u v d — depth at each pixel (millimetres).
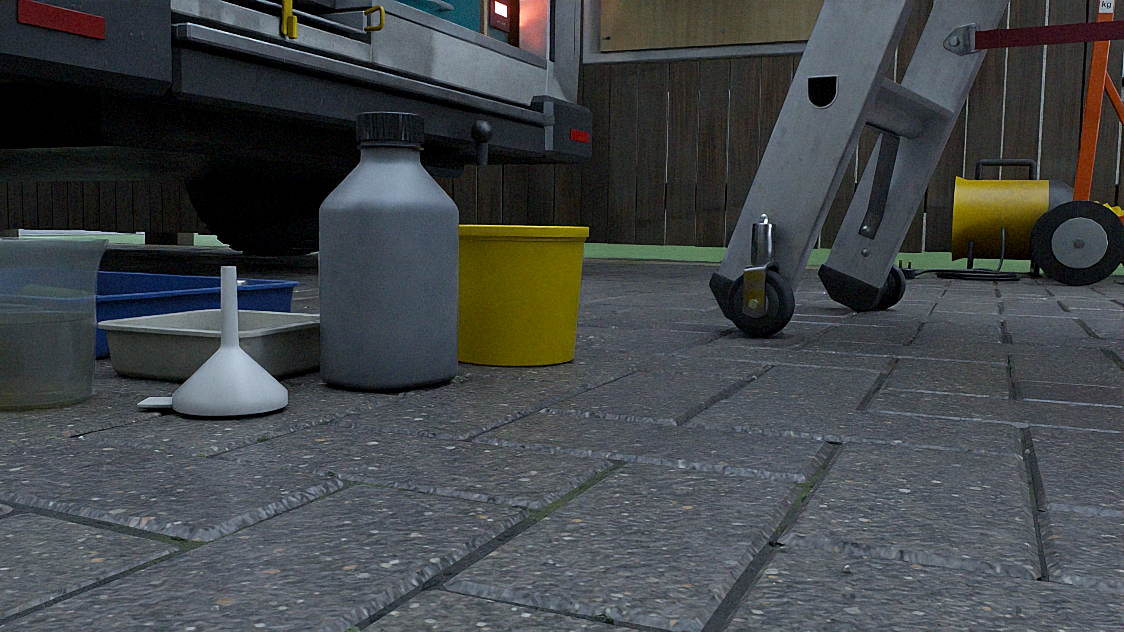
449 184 3607
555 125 2653
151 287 1139
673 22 2566
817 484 473
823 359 913
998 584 340
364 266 683
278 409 631
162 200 4198
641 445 548
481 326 823
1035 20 2780
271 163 2063
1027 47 2795
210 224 3194
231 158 1906
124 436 547
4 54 1162
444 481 467
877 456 524
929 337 1118
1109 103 2722
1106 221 2200
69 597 319
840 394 730
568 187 3415
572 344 860
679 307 1451
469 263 820
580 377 778
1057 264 2251
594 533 391
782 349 985
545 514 424
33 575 335
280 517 404
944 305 1581
